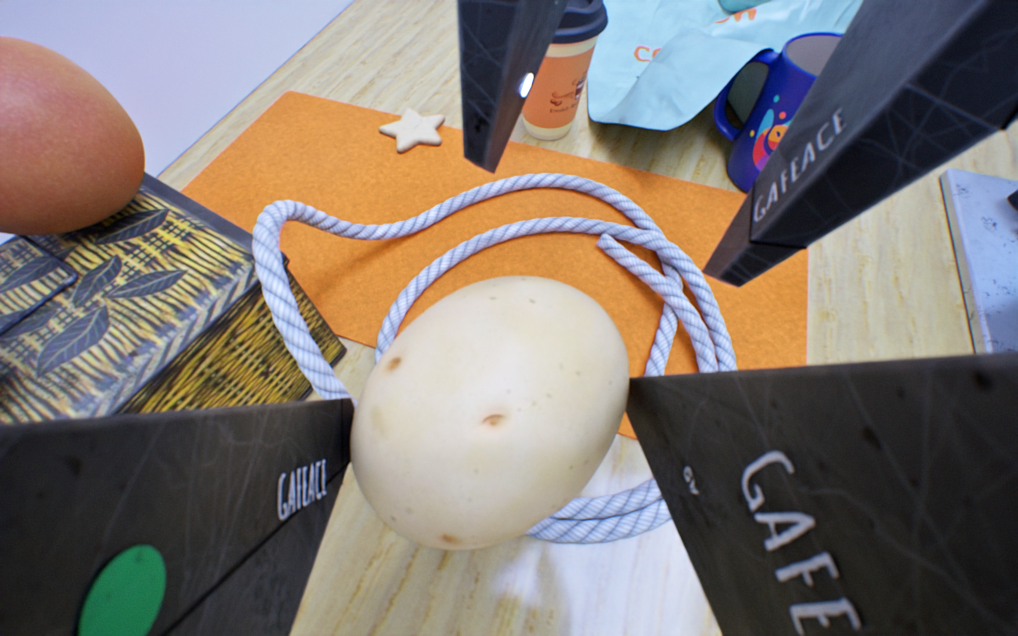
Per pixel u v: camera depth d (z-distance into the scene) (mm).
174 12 383
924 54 54
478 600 234
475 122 84
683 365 299
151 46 374
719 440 65
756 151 359
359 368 305
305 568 80
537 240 359
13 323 190
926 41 55
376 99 470
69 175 182
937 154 60
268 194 392
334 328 319
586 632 226
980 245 339
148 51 373
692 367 298
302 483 81
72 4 318
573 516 246
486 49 74
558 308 95
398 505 88
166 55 388
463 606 232
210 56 425
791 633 51
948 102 56
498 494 85
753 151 362
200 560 53
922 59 54
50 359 184
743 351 304
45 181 177
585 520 253
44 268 209
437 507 85
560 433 87
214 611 55
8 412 173
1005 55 51
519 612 231
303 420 83
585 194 386
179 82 405
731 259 83
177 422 51
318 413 90
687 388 75
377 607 233
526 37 76
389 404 89
